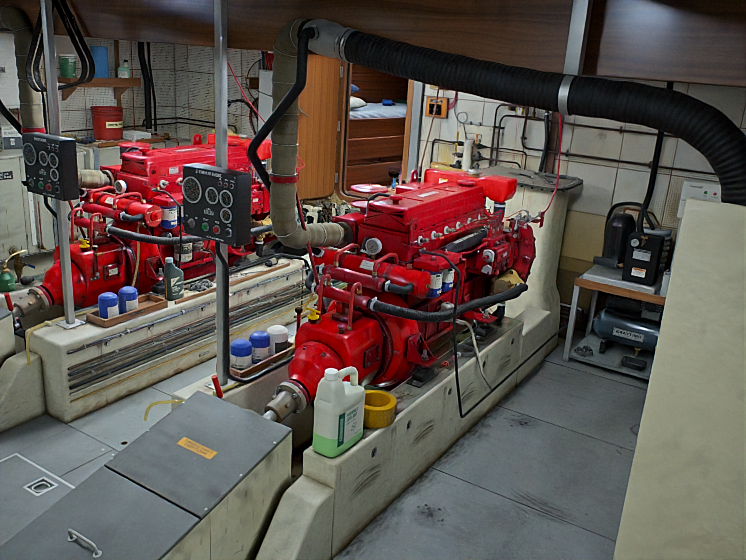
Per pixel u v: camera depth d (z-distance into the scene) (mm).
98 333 3185
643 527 1700
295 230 2709
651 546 1700
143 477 2164
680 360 1562
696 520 1625
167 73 6005
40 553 1941
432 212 3081
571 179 4223
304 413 3183
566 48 2006
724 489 1574
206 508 2035
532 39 2052
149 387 3509
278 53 2480
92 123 5501
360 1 2328
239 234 2419
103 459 2896
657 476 1652
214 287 3780
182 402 2463
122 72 5452
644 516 1692
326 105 5051
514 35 2078
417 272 2799
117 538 1968
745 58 1775
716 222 1458
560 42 2011
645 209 3998
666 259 4034
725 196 1739
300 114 4899
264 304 4142
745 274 1451
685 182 3685
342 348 2695
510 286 3426
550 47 2029
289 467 2350
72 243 3611
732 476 1558
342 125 5239
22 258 4791
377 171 5805
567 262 4556
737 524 1577
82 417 3199
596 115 1882
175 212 3705
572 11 1864
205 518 2032
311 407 3222
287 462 2333
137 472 2185
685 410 1581
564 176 4220
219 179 2391
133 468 2201
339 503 2374
